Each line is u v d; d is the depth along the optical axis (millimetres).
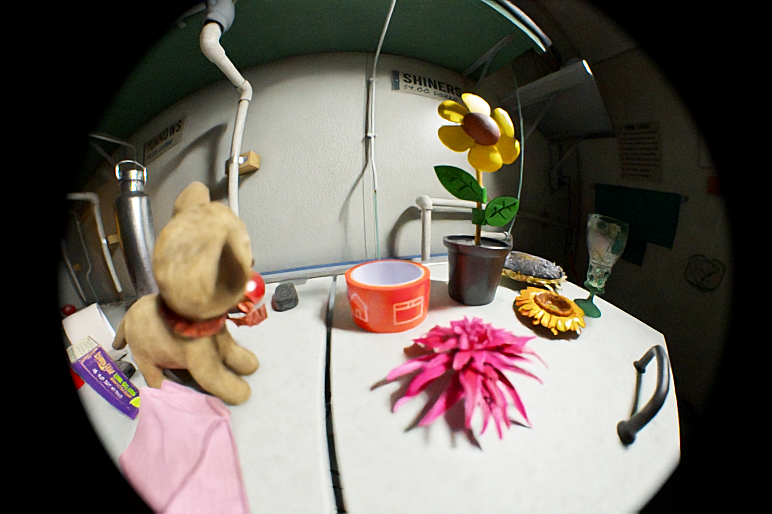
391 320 166
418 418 85
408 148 400
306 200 384
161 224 188
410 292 161
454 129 147
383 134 368
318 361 131
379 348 152
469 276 200
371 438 70
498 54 146
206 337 56
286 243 405
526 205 574
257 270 400
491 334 109
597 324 122
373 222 453
